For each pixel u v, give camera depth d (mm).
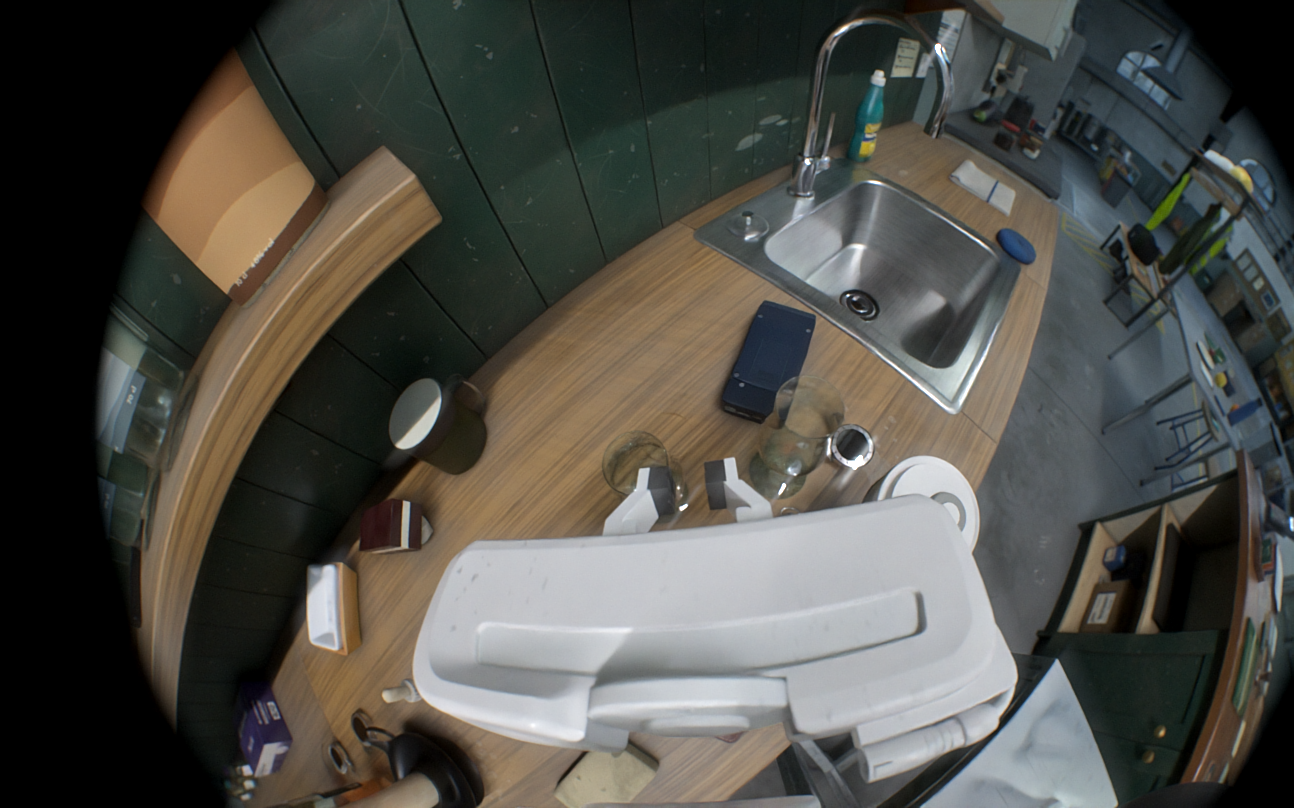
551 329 440
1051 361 1519
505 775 227
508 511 346
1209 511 466
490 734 246
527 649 88
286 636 243
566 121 272
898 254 688
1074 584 989
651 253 491
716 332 429
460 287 321
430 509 345
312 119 80
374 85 104
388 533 261
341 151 122
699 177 480
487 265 332
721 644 89
